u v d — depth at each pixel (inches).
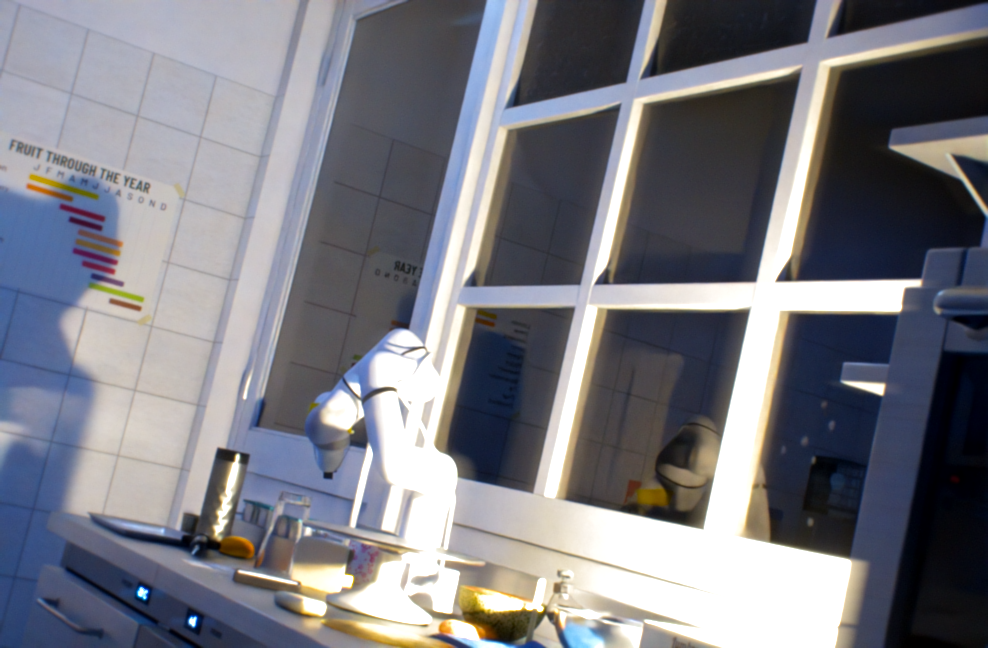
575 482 116.93
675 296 109.97
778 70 106.49
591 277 120.20
